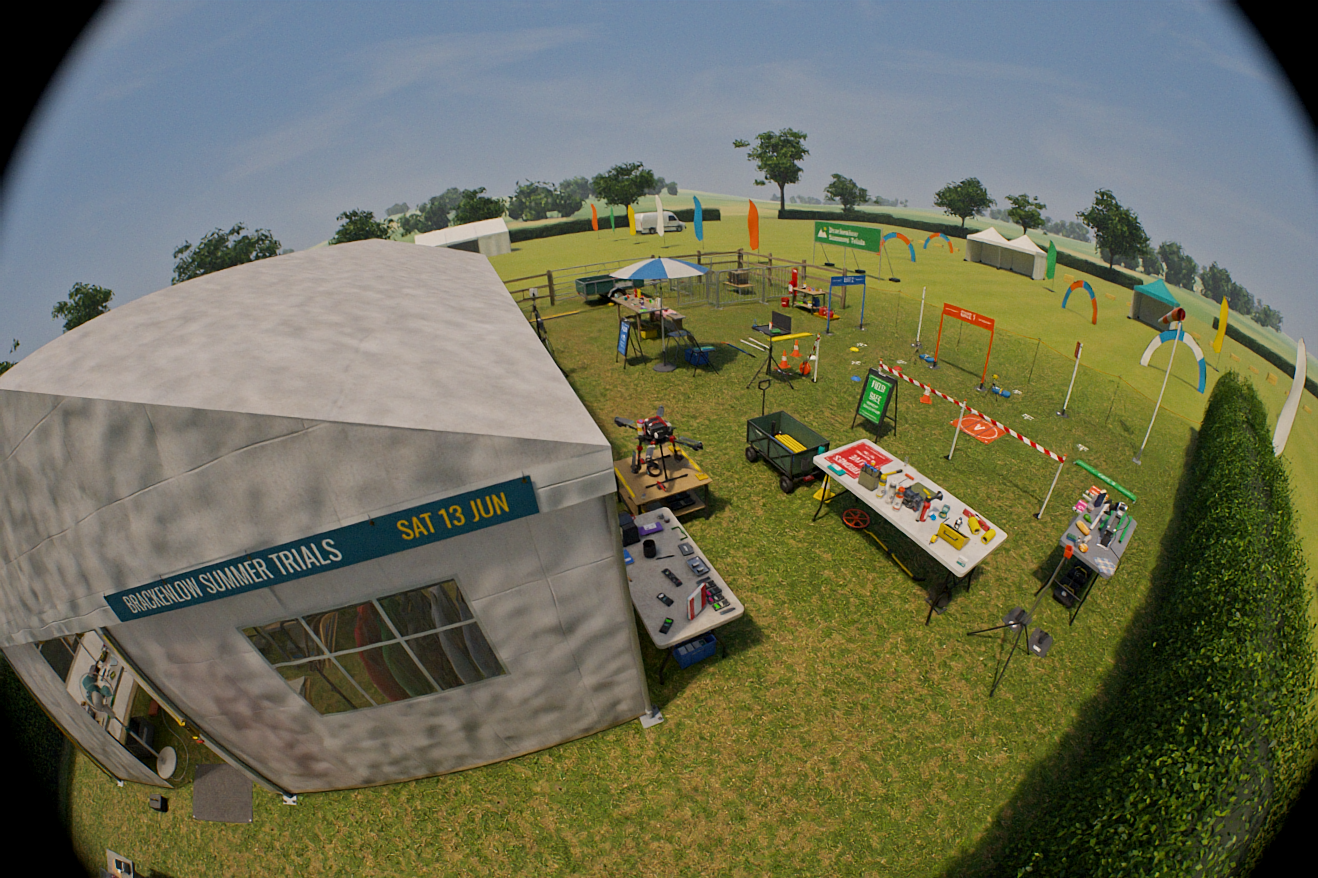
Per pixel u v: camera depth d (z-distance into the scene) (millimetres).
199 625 1115
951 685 2637
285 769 1654
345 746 1778
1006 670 2609
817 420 6324
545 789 2260
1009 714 2280
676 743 2569
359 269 4079
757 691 2881
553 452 1529
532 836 1959
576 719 2445
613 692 2446
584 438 1605
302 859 1353
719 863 1819
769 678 2966
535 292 7349
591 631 2097
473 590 1688
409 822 1892
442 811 2018
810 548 4119
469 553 1604
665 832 2019
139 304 1325
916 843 1691
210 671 1200
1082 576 3115
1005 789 1797
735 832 1991
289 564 1225
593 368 8565
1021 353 9020
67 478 530
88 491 624
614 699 2491
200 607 1103
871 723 2522
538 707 2235
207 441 921
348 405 1258
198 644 1136
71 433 519
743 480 5155
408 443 1286
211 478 967
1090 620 2727
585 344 10023
